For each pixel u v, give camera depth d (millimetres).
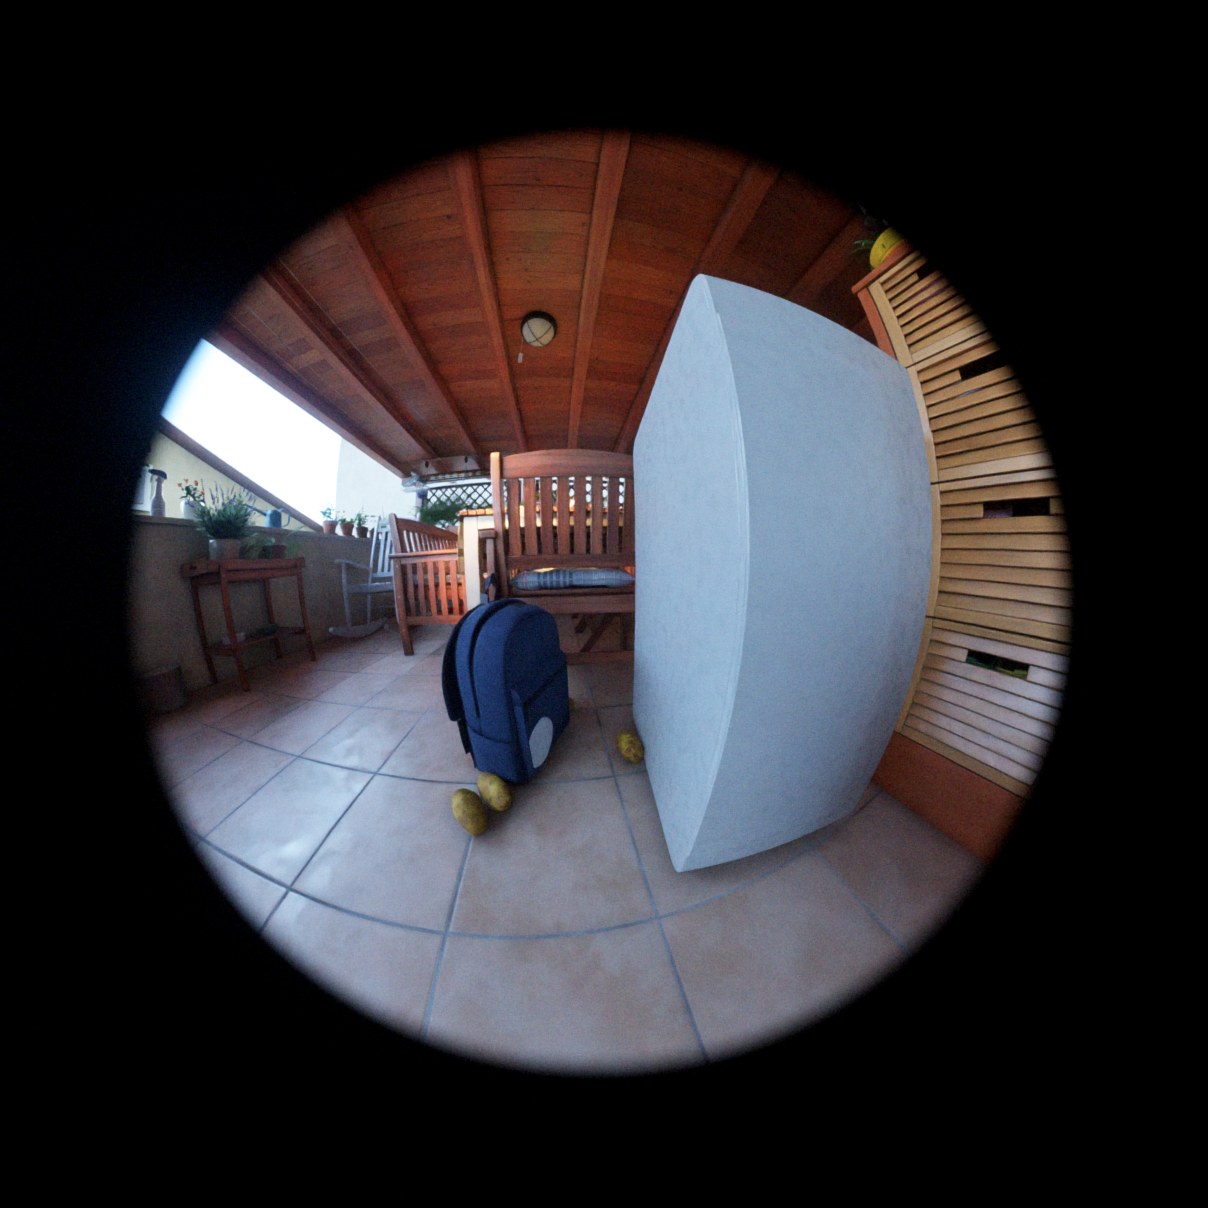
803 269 491
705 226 432
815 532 171
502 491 722
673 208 373
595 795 456
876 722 215
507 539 864
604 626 1395
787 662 189
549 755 586
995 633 137
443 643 1528
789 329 141
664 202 350
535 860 299
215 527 423
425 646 1445
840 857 207
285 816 211
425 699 811
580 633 1821
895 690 209
